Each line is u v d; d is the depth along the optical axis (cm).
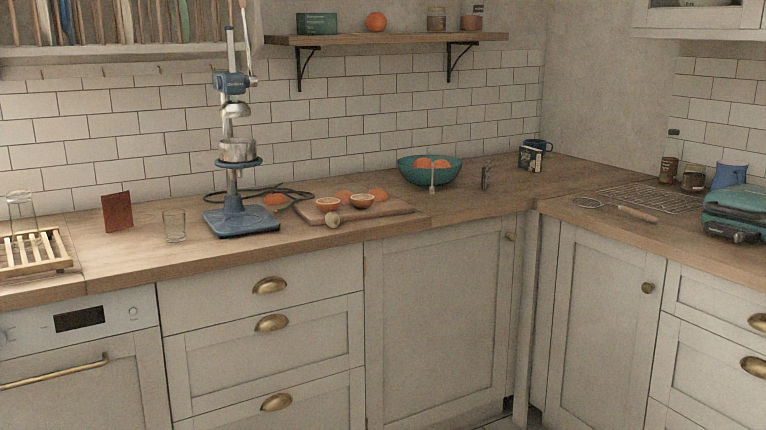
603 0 252.3
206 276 166.6
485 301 221.9
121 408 164.1
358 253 188.9
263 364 183.3
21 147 189.6
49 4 184.6
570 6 267.3
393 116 251.7
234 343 176.8
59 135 193.9
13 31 164.6
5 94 184.5
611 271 193.5
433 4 248.7
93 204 204.0
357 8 233.1
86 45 184.0
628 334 191.6
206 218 187.0
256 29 189.6
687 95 226.1
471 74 265.5
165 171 212.6
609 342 198.6
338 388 198.3
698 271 167.0
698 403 173.1
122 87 199.3
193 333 169.0
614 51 251.4
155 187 212.4
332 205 188.8
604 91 258.7
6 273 145.6
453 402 225.9
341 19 231.0
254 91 220.8
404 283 201.7
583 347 208.8
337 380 197.3
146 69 192.9
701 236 176.1
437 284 208.7
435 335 214.2
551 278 215.8
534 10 274.5
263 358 182.8
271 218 186.4
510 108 280.9
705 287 166.8
